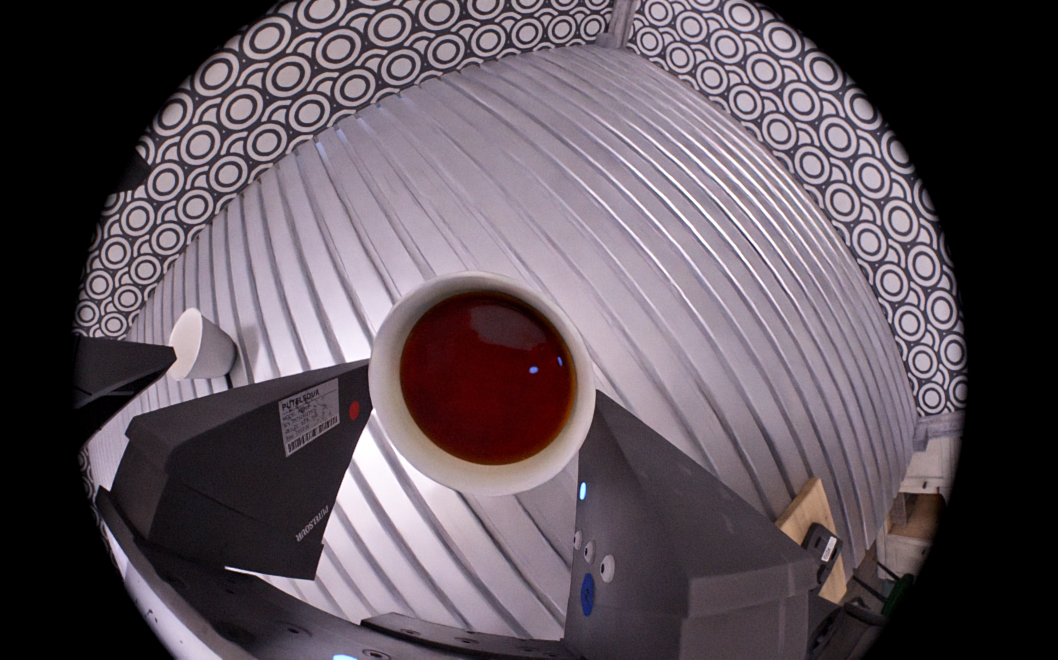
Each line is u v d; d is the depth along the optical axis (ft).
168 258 0.799
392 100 0.965
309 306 0.778
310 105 0.782
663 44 0.908
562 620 0.662
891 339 0.768
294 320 0.771
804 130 0.690
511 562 0.688
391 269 0.794
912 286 0.567
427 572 0.656
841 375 0.738
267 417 0.186
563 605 0.636
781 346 0.755
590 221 0.820
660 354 0.749
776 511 0.665
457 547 0.668
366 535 0.667
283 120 0.759
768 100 0.734
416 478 0.696
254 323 0.772
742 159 0.926
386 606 0.630
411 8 0.579
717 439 0.708
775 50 0.475
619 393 0.749
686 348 0.752
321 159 0.910
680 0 0.571
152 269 0.746
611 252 0.801
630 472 0.180
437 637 0.185
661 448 0.213
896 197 0.449
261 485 0.178
